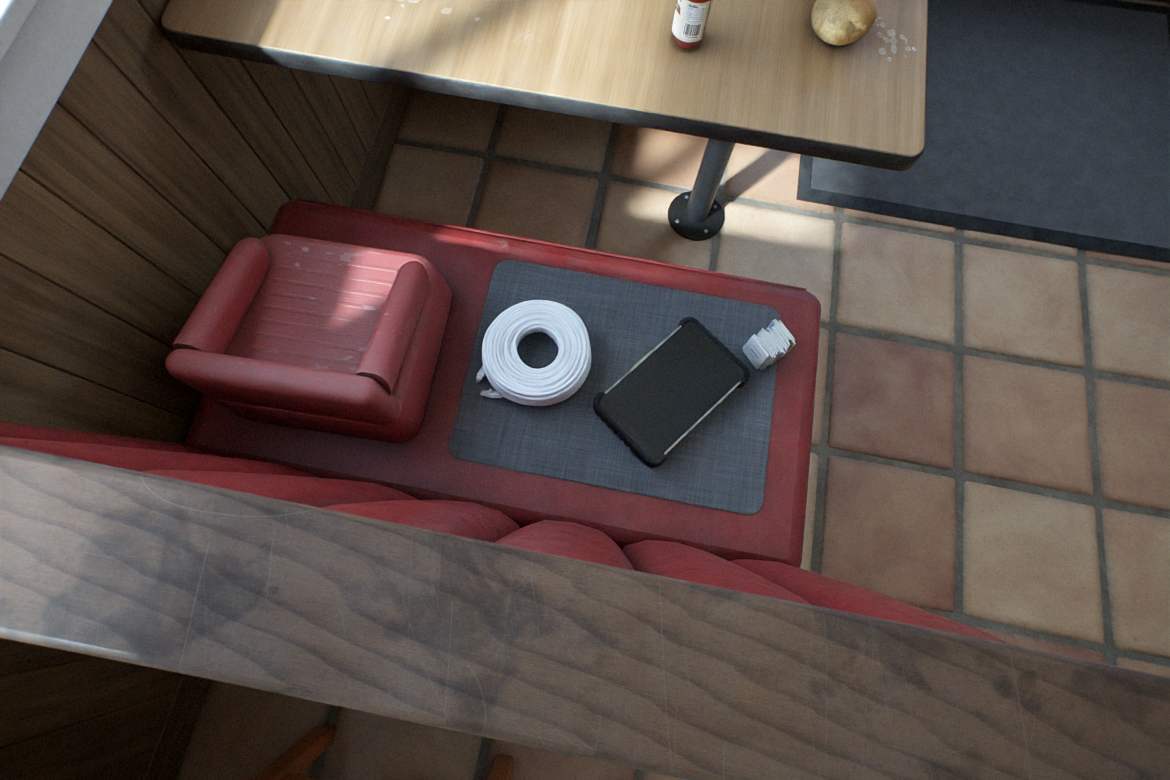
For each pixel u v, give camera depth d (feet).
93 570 1.062
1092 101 5.689
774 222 5.260
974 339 4.959
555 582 1.070
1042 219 5.291
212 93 3.125
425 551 1.082
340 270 3.001
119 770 3.394
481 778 3.961
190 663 1.020
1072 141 5.548
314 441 3.086
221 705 4.051
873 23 2.592
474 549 1.085
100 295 2.680
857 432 4.705
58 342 2.522
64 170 2.414
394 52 2.658
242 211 3.533
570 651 1.036
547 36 2.701
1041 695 1.028
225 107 3.237
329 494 1.883
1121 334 4.993
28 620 1.036
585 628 1.048
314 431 3.101
